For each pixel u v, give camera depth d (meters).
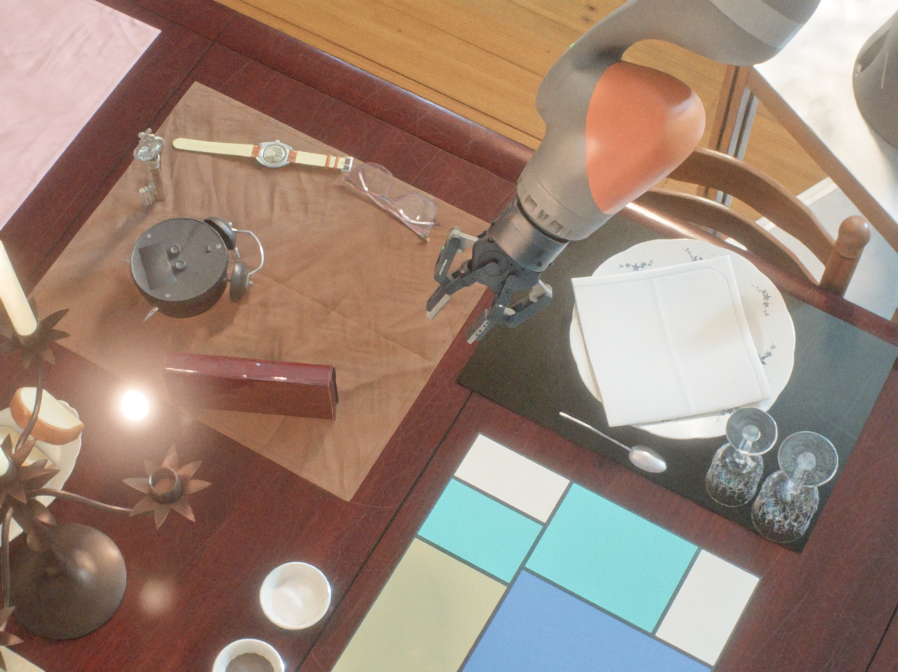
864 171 2.203
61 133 2.236
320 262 2.143
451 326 2.101
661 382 2.036
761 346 2.064
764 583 1.947
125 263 2.146
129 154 2.220
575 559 1.961
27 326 1.720
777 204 2.147
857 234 2.032
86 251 2.154
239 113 2.246
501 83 3.186
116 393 2.065
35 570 1.945
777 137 3.127
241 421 2.046
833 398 2.049
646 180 1.756
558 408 2.047
